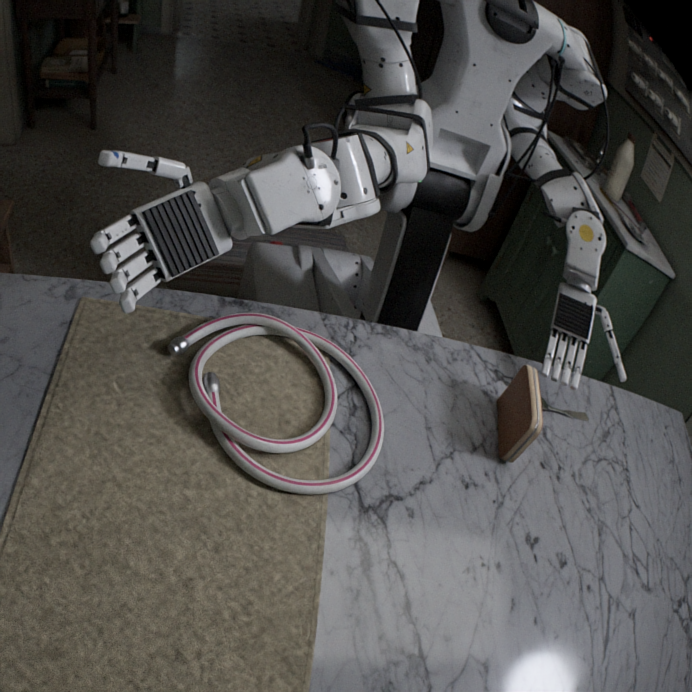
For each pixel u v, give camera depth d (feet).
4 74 6.962
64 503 2.266
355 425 2.465
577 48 1.490
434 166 2.671
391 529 2.200
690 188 2.299
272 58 10.375
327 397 2.472
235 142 8.087
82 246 6.679
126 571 2.121
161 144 7.985
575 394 2.583
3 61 6.773
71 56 8.150
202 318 2.767
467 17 1.703
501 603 1.996
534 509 2.218
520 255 5.284
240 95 9.099
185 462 2.358
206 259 1.863
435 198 2.834
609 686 1.692
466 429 2.454
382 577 2.094
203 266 6.472
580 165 3.785
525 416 2.160
